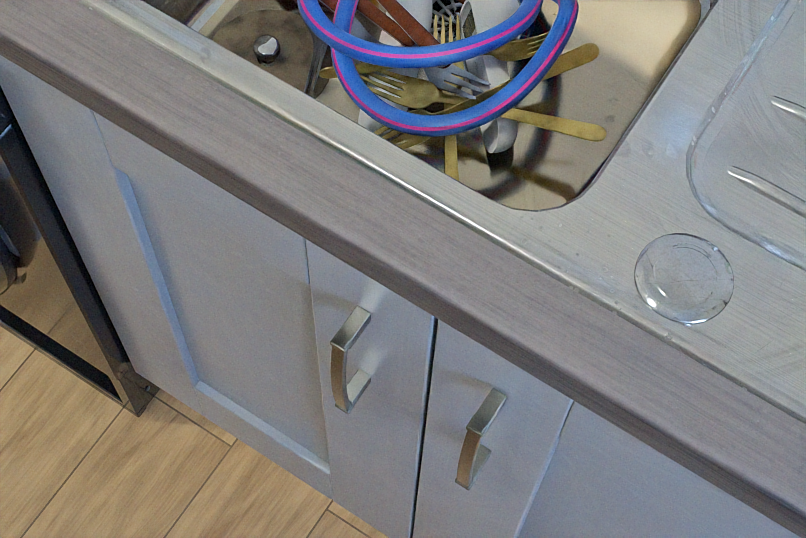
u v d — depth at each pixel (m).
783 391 0.766
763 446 0.756
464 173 1.020
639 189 0.825
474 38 0.976
